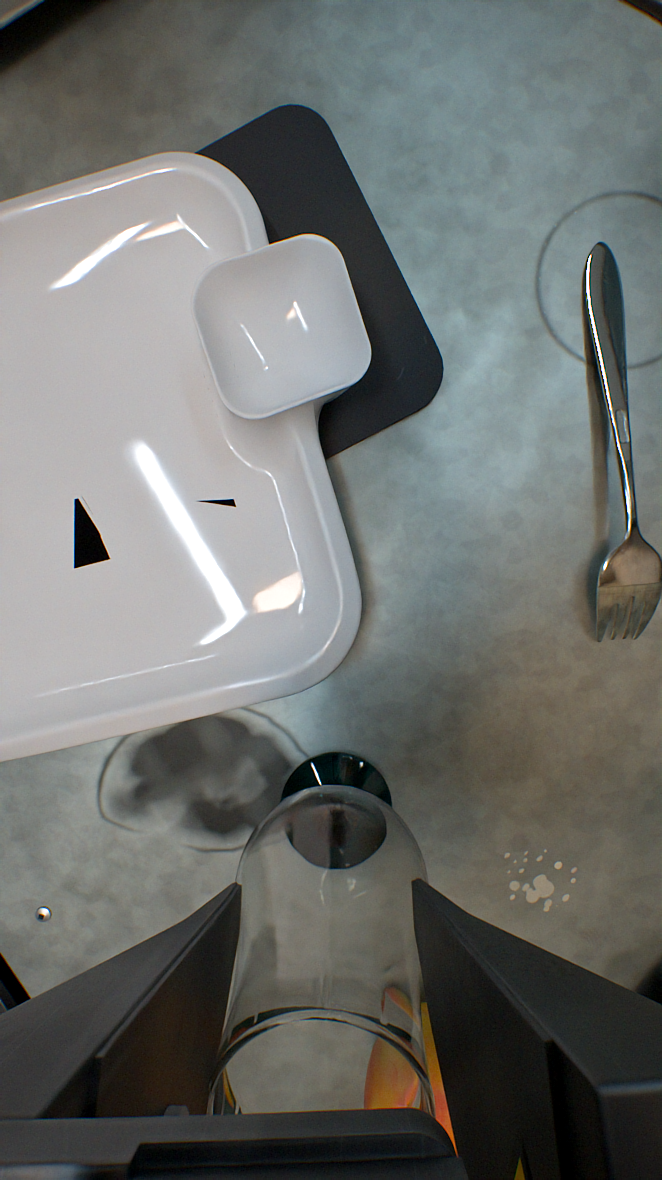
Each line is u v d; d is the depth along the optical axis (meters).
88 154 0.179
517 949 0.073
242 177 0.176
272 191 0.176
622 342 0.176
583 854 0.198
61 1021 0.055
